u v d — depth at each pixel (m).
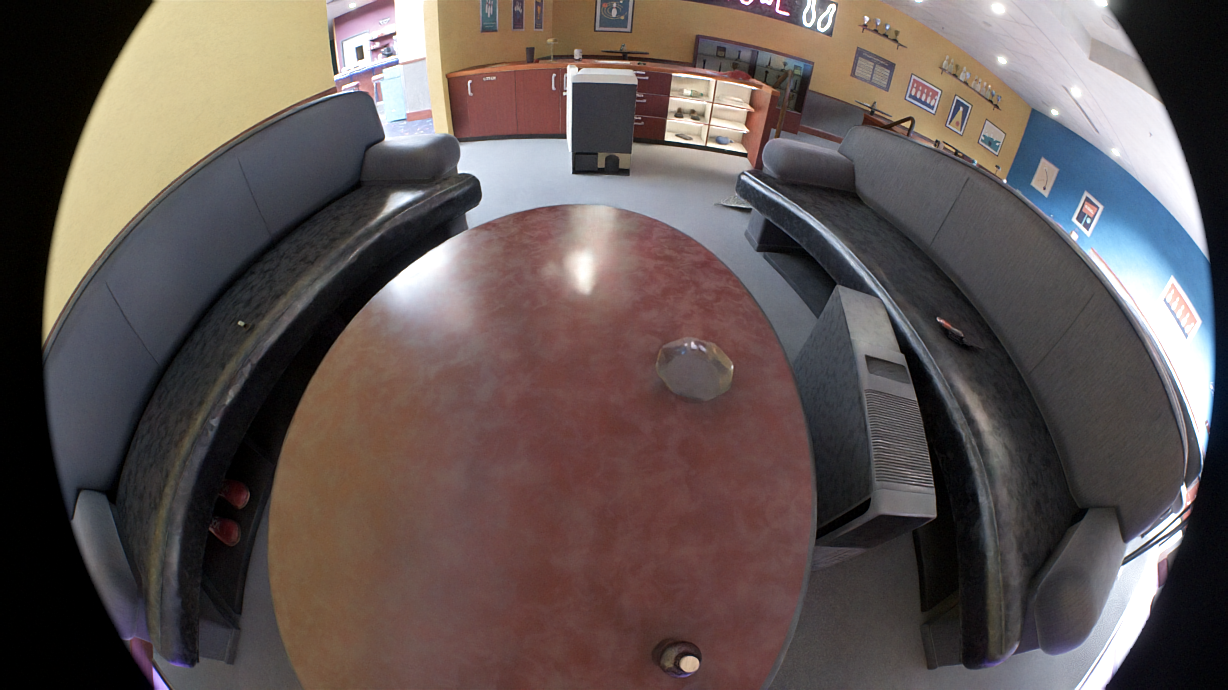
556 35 4.836
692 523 0.399
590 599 0.331
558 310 0.627
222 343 0.601
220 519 0.539
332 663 0.207
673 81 2.730
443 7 1.891
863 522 0.479
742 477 0.442
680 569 0.360
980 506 0.502
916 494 0.454
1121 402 0.286
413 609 0.289
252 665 0.317
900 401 0.587
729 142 2.985
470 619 0.297
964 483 0.578
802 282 1.588
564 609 0.320
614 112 2.002
